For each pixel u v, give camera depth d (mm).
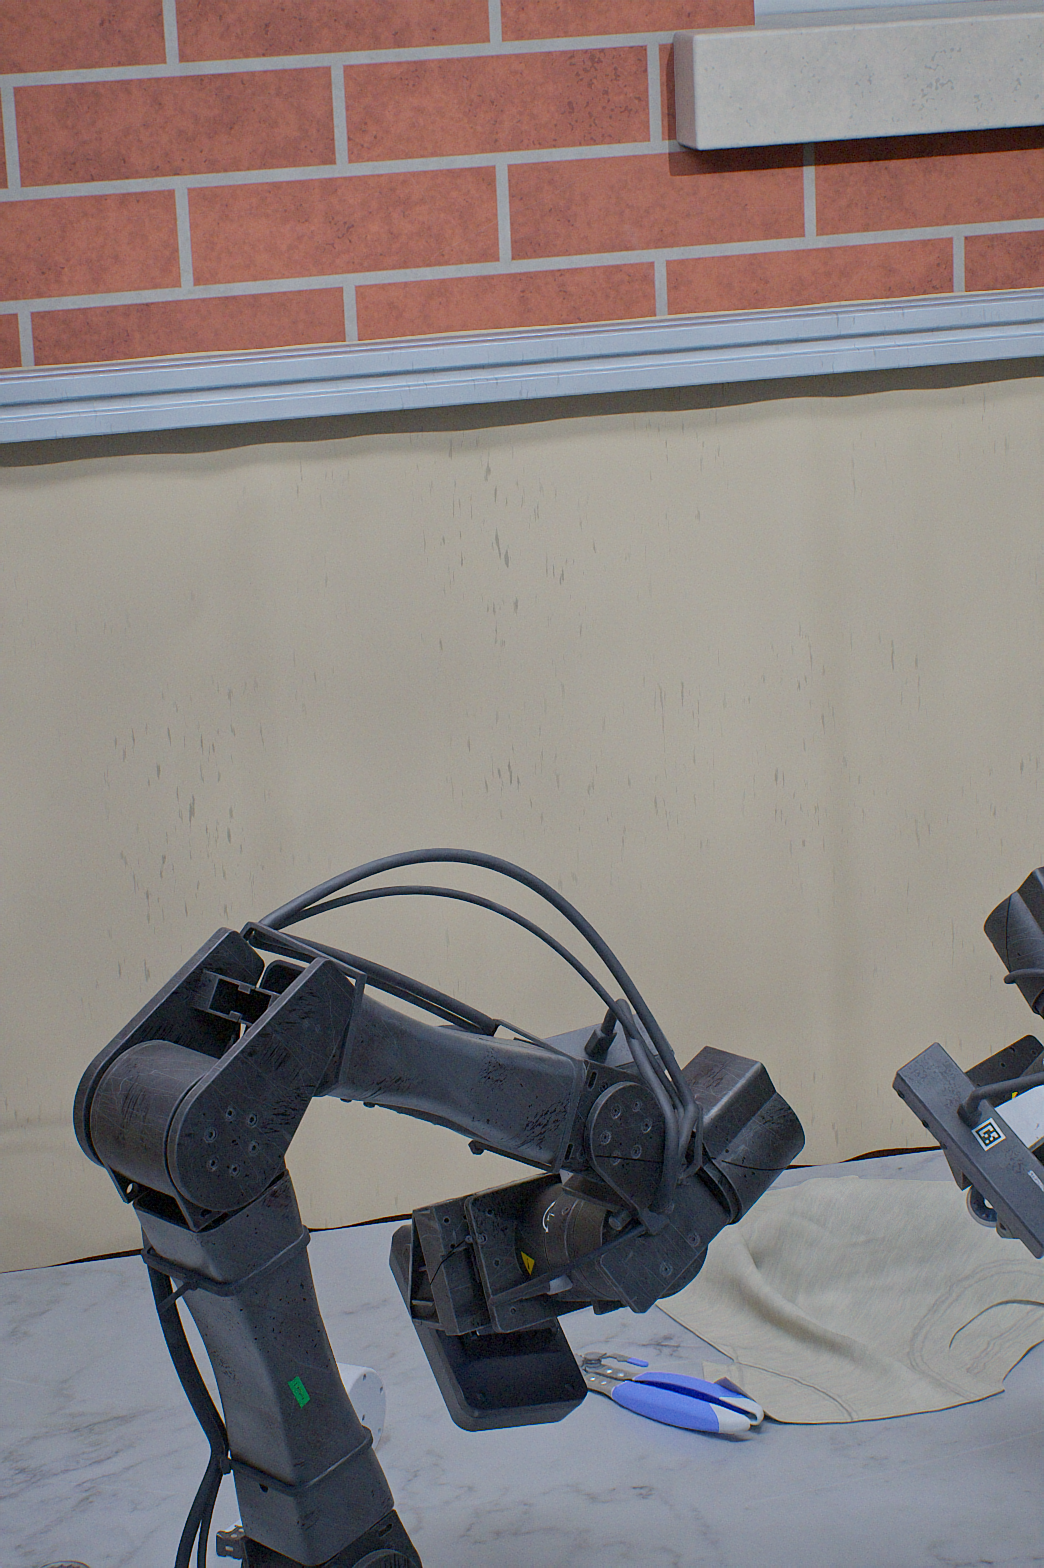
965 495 2715
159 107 2605
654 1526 2253
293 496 2595
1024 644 2746
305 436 2589
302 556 2607
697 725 2709
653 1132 1925
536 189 2690
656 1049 1957
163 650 2598
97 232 2614
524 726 2681
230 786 2642
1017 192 2789
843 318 2607
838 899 2761
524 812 2697
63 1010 2646
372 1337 2536
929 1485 2289
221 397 2527
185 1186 1722
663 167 2712
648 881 2722
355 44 2631
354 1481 1829
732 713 2714
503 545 2644
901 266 2778
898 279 2780
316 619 2622
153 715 2606
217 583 2604
